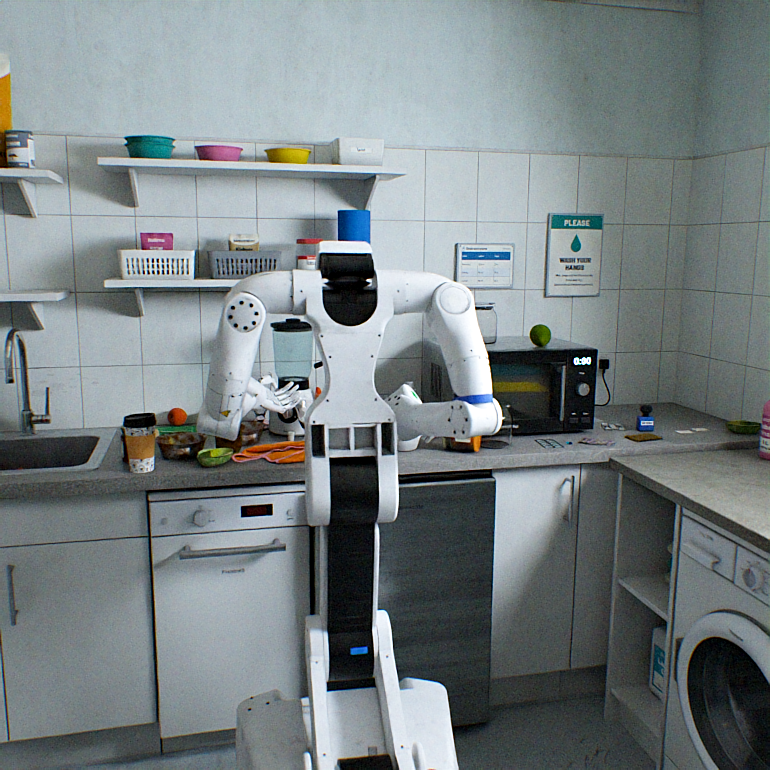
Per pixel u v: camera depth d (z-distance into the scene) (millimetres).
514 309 2875
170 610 2149
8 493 1968
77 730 2158
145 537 2110
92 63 2407
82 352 2545
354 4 2559
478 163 2749
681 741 2061
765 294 2581
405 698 1949
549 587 2436
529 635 2449
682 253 2999
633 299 2983
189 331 2614
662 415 2845
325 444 1654
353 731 1741
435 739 1786
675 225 2972
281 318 2679
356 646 1789
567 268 2881
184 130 2503
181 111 2491
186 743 2317
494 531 2293
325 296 1678
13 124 2385
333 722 1754
